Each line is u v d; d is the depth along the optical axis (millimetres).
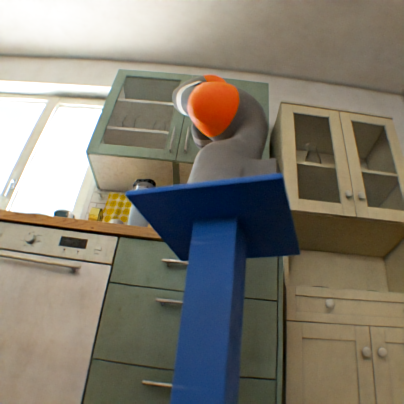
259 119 977
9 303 1125
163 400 1004
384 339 1323
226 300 678
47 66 2745
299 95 2697
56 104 2649
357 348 1301
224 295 685
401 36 2378
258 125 969
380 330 1343
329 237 1810
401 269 1736
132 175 1971
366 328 1345
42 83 2631
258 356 1091
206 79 1341
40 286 1167
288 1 2277
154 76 2191
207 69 2801
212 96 931
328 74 2742
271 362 1083
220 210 767
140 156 1833
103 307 1146
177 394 604
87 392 999
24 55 2802
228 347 629
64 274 1197
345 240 1822
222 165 814
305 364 1270
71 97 2729
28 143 2449
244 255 814
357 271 1890
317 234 1794
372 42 2453
